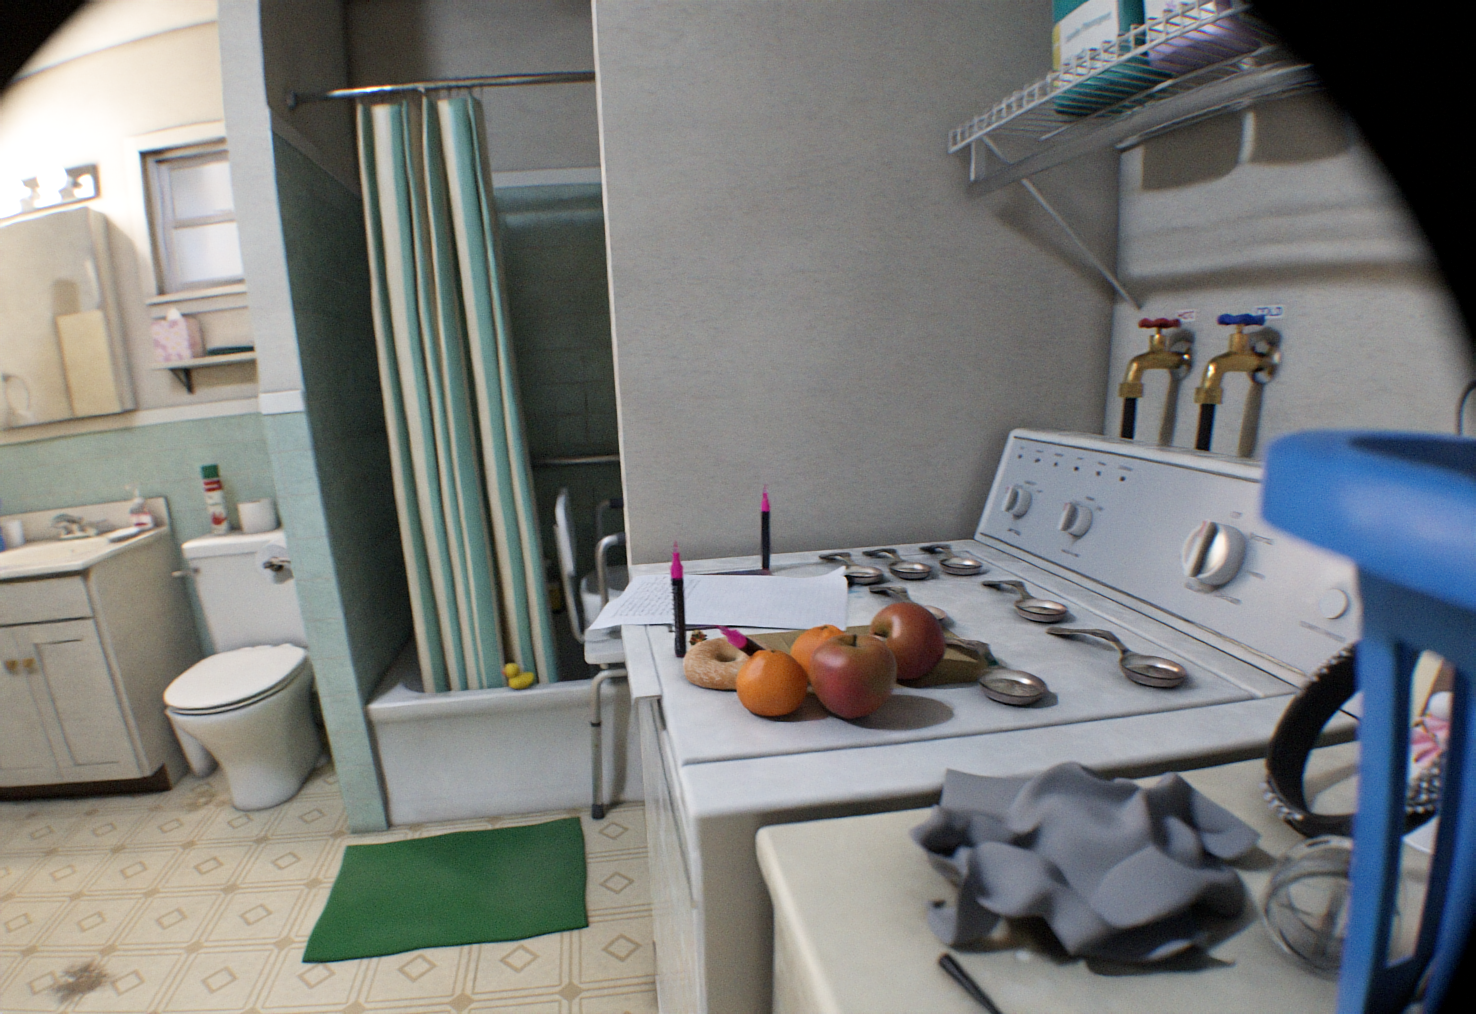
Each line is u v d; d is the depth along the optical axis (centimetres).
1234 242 86.1
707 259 103.7
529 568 207.8
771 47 95.2
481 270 179.6
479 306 182.5
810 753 54.9
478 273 179.7
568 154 228.5
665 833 76.2
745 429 112.1
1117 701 60.0
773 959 53.0
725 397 110.3
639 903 177.7
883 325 109.2
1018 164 89.4
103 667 211.8
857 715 58.3
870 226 104.4
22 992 148.7
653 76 95.0
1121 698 60.4
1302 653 59.8
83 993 150.1
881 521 119.2
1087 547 90.6
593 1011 147.0
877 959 35.2
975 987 32.1
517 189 230.0
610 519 268.2
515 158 227.2
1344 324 72.3
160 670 238.1
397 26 209.8
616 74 94.5
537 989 153.2
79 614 205.9
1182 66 69.9
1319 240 73.2
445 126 166.6
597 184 232.1
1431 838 37.0
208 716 199.9
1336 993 29.5
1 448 234.5
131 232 219.3
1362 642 19.0
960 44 97.0
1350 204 67.4
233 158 153.6
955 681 65.5
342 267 204.9
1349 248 69.3
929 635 62.9
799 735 57.6
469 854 198.9
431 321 181.3
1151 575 79.4
